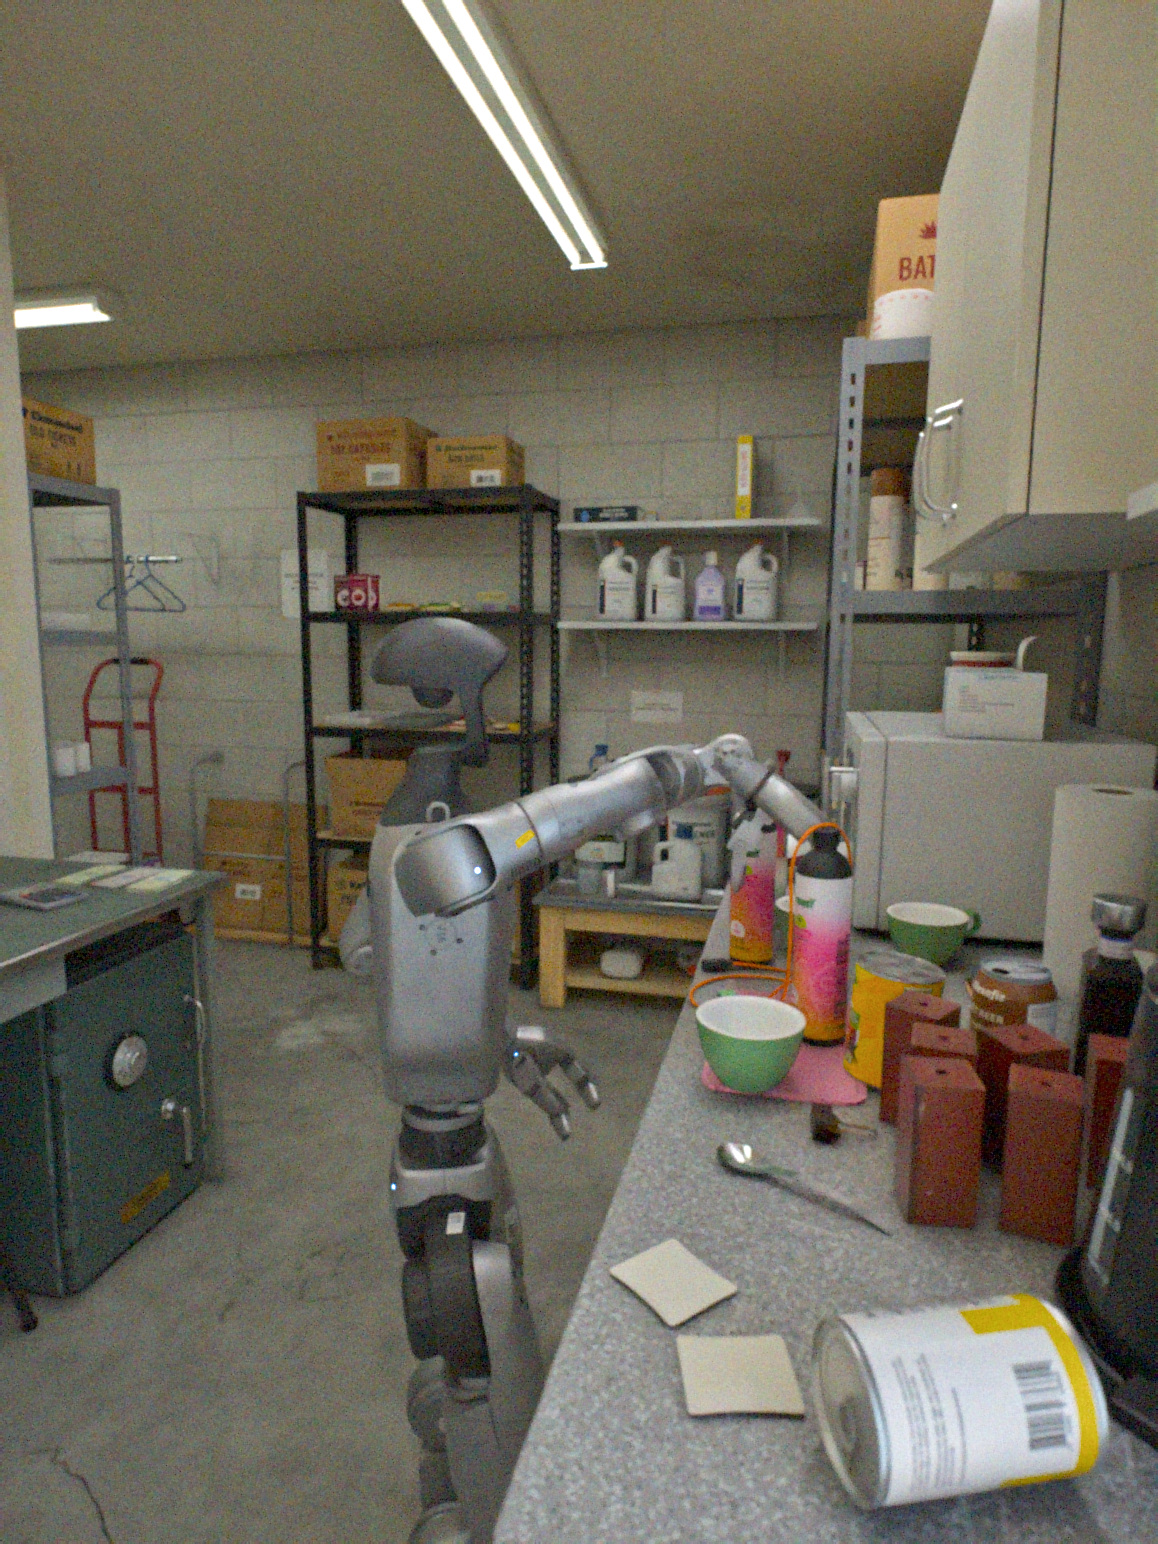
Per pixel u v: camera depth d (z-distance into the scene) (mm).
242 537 3980
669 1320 544
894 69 1888
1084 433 843
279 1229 2082
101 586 4178
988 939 1252
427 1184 954
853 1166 711
